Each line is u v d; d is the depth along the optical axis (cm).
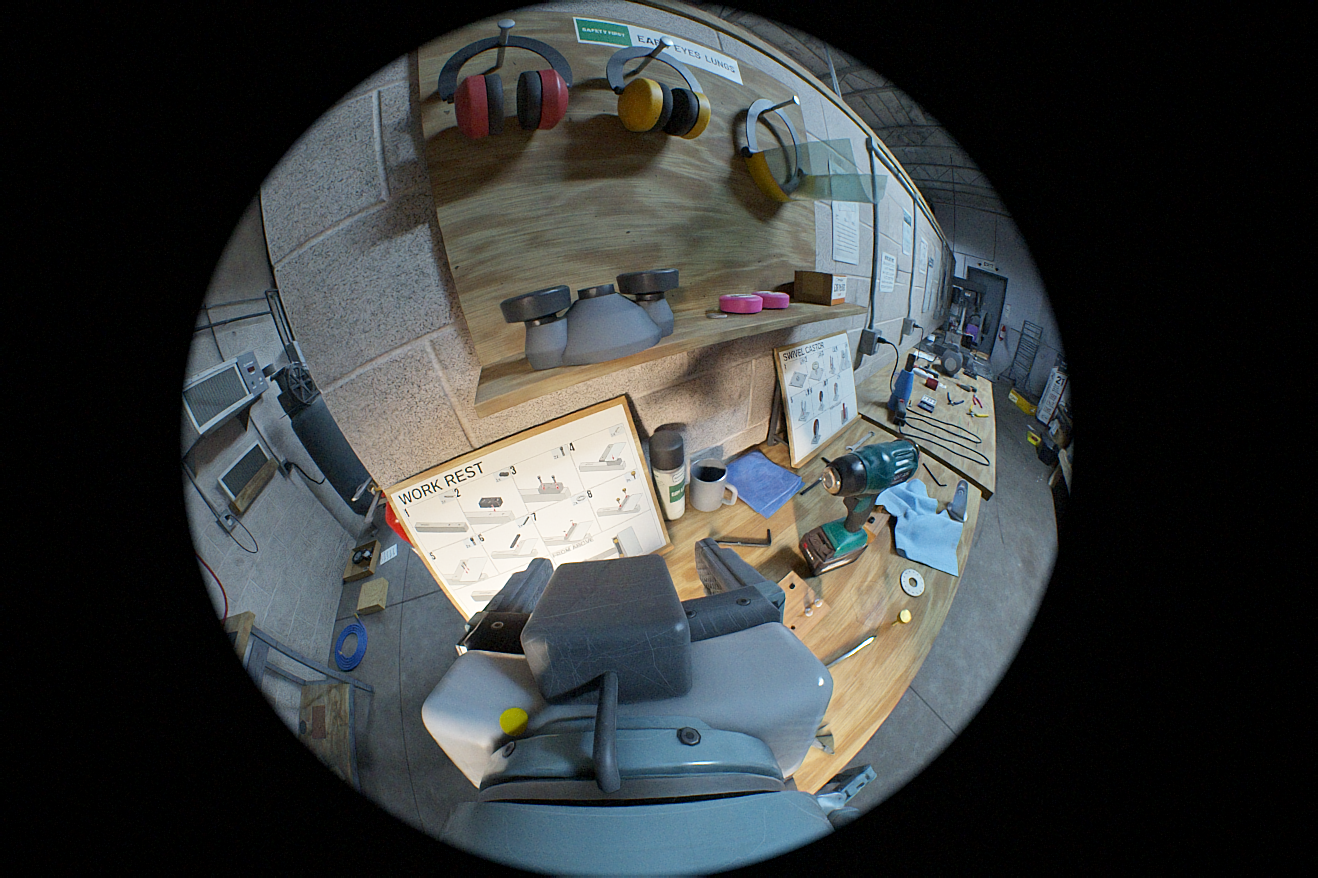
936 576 28.6
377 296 23.1
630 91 16.1
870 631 27.6
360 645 91.7
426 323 28.2
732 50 15.8
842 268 58.0
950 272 167.3
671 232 35.0
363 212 16.6
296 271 14.6
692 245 37.4
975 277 213.1
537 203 25.8
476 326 30.7
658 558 6.8
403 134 13.0
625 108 18.6
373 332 24.9
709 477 61.8
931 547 33.4
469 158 18.8
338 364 23.7
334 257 17.2
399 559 154.3
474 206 22.7
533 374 25.1
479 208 23.2
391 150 13.6
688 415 56.8
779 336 58.3
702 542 15.0
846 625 30.3
